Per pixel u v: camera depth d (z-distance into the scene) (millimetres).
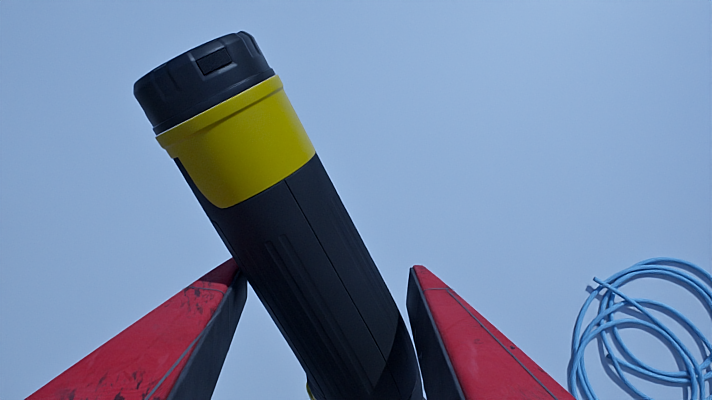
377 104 394
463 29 412
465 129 390
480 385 104
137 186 375
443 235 368
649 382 345
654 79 402
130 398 92
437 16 414
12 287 356
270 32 409
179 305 131
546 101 396
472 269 362
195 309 129
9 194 372
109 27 408
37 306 352
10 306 352
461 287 359
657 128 391
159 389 96
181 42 405
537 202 375
